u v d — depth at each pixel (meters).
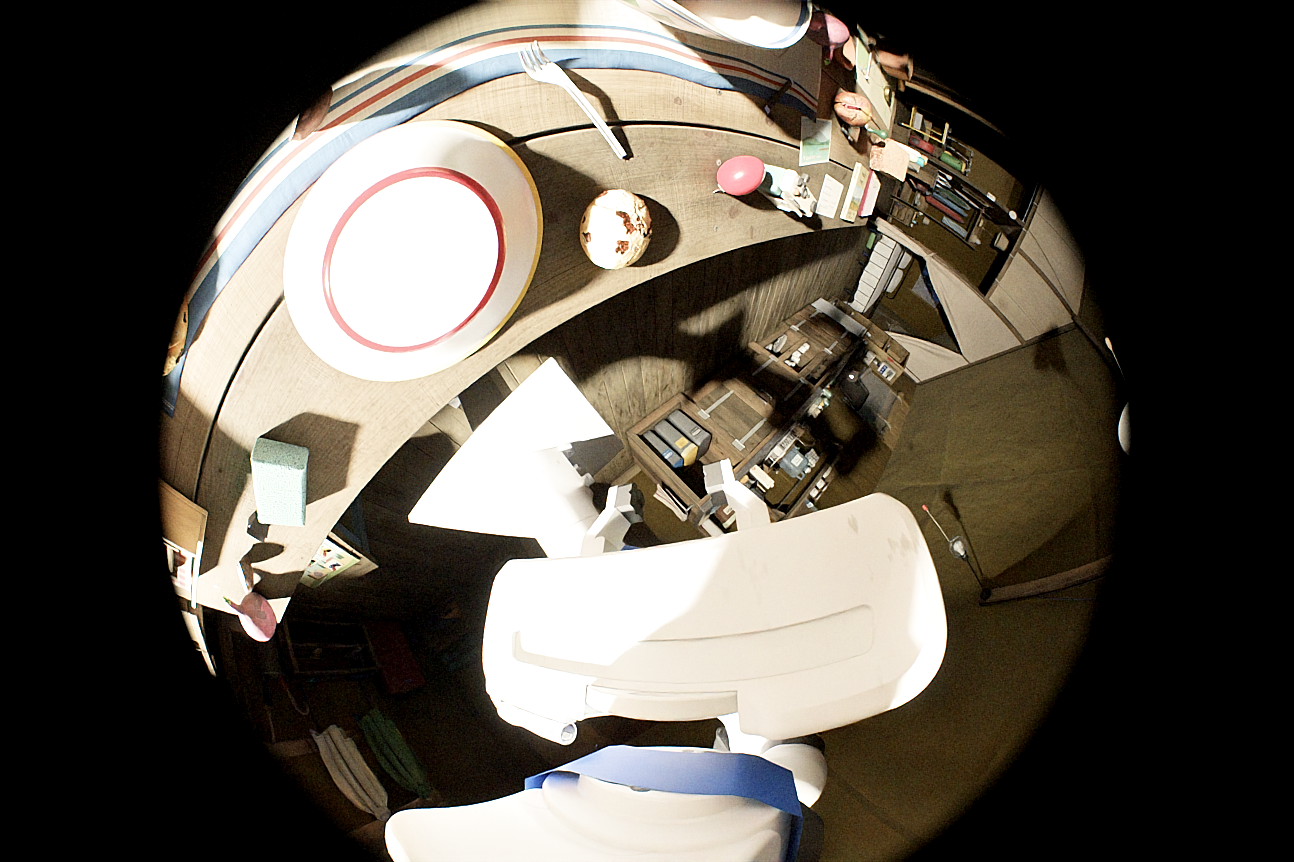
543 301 0.231
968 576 0.769
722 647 0.070
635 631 0.083
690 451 2.065
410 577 1.376
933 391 2.424
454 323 0.148
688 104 0.109
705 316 1.700
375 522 0.928
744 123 0.143
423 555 1.362
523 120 0.077
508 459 0.394
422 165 0.054
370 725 0.538
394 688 0.926
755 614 0.072
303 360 0.086
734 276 1.547
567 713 0.067
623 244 0.206
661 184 0.191
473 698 1.691
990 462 1.049
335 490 0.166
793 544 0.081
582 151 0.126
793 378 2.267
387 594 1.263
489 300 0.160
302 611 0.599
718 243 0.308
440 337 0.148
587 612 0.095
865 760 0.440
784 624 0.065
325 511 0.162
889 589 0.054
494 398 0.500
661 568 0.097
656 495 2.202
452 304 0.137
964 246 1.439
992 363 1.408
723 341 2.125
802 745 0.175
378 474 0.825
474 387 0.531
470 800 0.599
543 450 0.438
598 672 0.078
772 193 0.230
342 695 0.559
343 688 0.614
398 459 0.877
